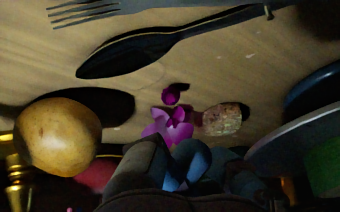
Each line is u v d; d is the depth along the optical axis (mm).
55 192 556
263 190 204
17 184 407
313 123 330
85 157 347
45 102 332
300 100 421
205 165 210
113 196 130
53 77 323
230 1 257
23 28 260
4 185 503
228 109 430
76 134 325
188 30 284
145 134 408
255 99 437
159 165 161
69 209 490
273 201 193
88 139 331
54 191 556
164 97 363
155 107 411
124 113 412
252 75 381
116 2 252
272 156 408
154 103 402
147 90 373
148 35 284
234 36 312
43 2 240
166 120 417
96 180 466
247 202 128
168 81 363
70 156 333
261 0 261
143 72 340
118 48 296
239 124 463
